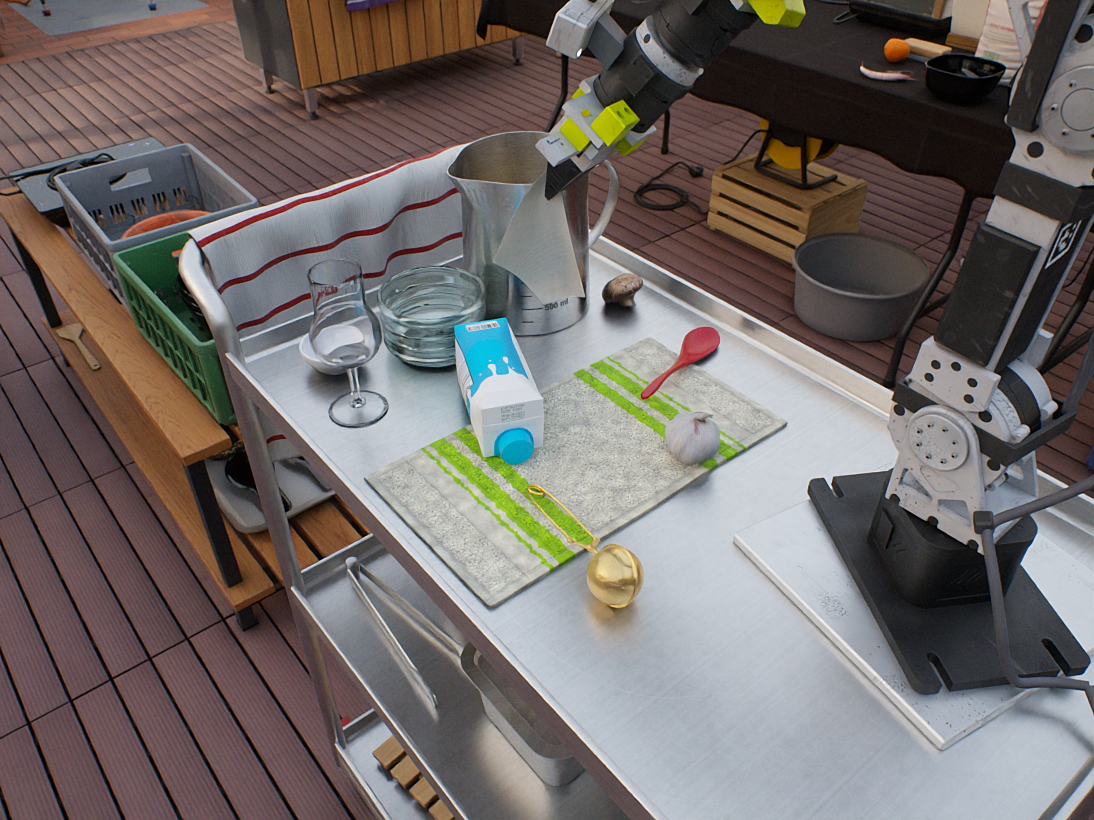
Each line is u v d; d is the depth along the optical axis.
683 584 0.704
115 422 2.106
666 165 3.544
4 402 2.389
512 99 4.160
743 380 0.913
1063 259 0.535
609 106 0.639
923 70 2.117
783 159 2.872
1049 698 0.619
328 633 1.092
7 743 1.598
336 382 0.921
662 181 3.430
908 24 2.313
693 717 0.612
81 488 2.120
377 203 1.041
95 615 1.821
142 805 1.504
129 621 1.843
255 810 1.494
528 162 1.004
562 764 0.913
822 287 2.476
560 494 0.780
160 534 1.998
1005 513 0.580
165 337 1.556
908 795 0.566
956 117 1.905
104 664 1.761
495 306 0.970
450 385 0.914
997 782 0.572
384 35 3.948
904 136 2.017
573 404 0.879
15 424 2.314
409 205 1.084
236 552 1.776
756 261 2.929
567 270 0.806
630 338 0.977
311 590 1.177
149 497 2.092
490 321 0.880
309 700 1.658
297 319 0.972
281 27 3.745
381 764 1.358
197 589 1.871
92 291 1.857
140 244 1.689
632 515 0.758
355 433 0.856
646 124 0.689
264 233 0.976
